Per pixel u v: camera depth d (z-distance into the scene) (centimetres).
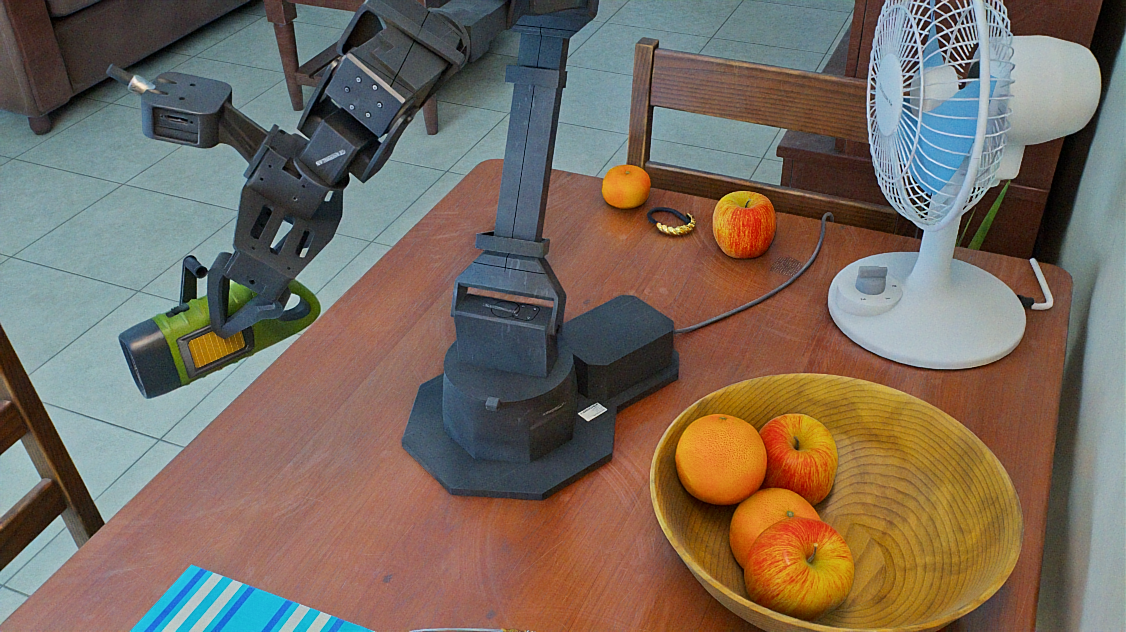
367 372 116.6
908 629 77.0
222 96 69.7
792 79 143.7
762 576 80.5
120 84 360.9
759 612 78.6
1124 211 115.3
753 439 89.6
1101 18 243.2
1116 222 120.0
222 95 69.8
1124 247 108.2
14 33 308.3
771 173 305.4
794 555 79.5
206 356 77.6
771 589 80.0
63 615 91.4
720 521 94.4
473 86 355.6
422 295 128.0
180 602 92.1
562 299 100.4
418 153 318.7
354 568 94.8
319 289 263.1
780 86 144.8
